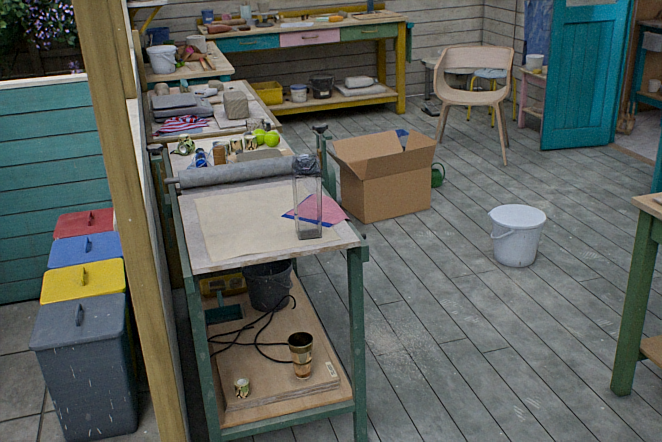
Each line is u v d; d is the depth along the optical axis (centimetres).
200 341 196.9
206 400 206.1
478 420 241.4
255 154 255.1
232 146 267.3
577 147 507.6
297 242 190.9
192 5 582.6
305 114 629.7
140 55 388.9
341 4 618.5
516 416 242.4
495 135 544.0
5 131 300.2
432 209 414.6
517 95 623.1
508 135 542.4
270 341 251.6
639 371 262.3
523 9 590.9
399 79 601.0
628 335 237.8
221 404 225.4
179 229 208.3
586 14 462.5
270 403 224.3
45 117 302.5
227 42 546.1
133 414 240.9
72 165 314.5
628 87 573.6
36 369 282.4
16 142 303.4
